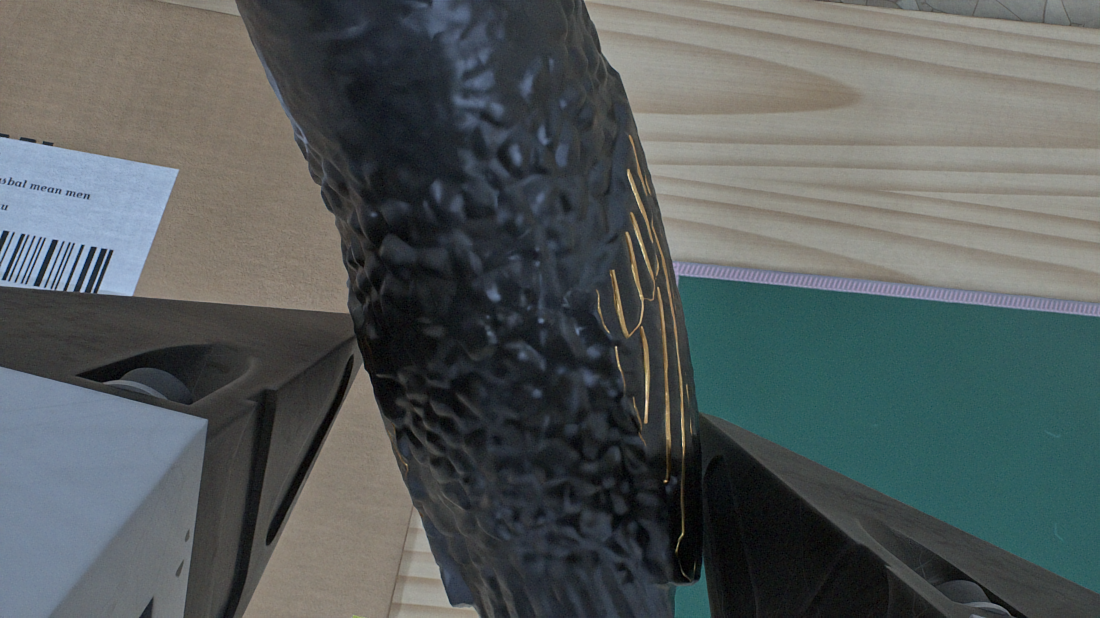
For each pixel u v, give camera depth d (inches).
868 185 9.64
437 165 2.93
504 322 3.06
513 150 2.94
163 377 2.01
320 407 3.22
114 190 8.78
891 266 9.32
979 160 9.86
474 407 3.18
